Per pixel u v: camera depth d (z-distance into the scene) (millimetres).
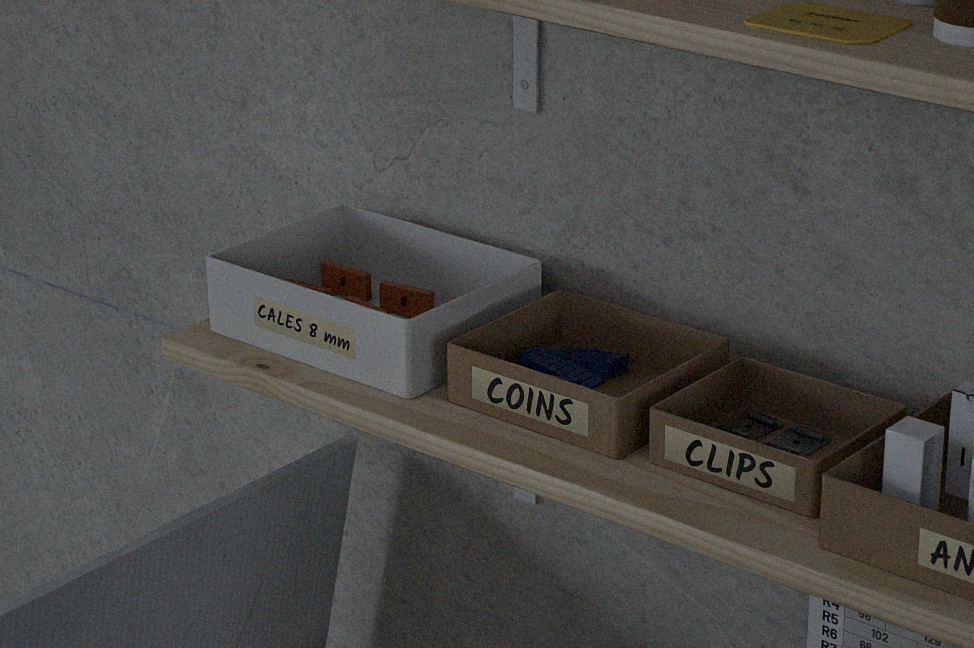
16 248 2188
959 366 1557
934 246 1541
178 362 1746
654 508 1491
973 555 1367
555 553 1853
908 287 1564
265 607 1920
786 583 1432
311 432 1997
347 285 1806
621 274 1722
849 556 1426
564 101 1707
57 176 2116
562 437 1579
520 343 1689
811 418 1588
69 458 2234
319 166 1893
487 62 1743
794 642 1721
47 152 2114
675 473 1536
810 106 1571
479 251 1761
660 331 1664
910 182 1538
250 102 1922
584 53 1682
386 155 1840
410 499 1943
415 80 1796
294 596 1947
